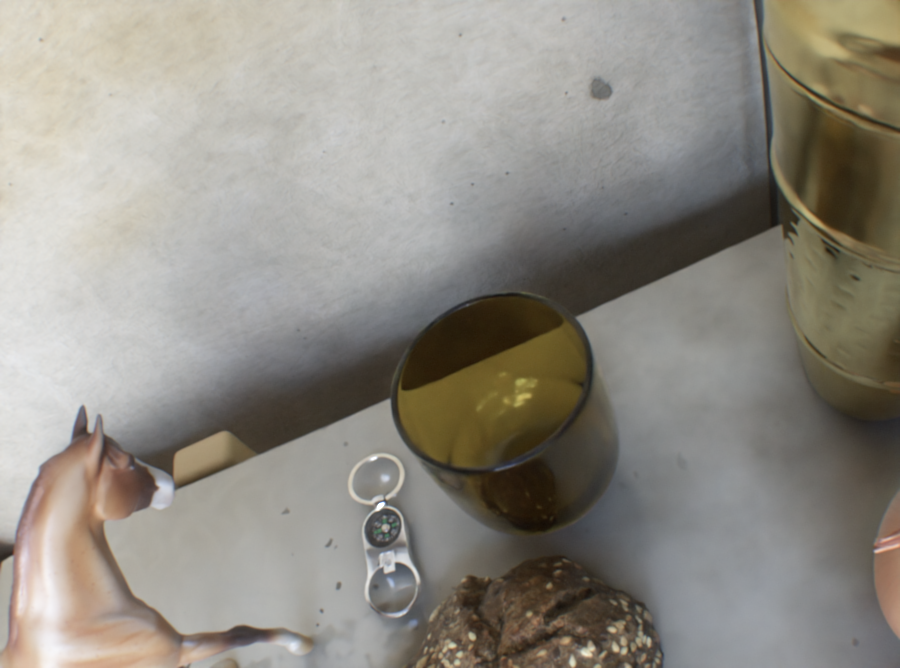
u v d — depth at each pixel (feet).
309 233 1.358
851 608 0.682
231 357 1.573
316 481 1.125
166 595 1.099
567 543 0.893
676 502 0.864
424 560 0.962
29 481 1.756
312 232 1.358
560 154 1.346
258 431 1.810
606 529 0.883
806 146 0.506
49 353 1.419
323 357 1.647
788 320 0.950
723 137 1.393
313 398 1.756
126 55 0.981
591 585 0.799
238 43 1.022
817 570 0.729
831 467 0.796
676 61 1.223
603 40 1.162
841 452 0.801
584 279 1.647
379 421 1.150
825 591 0.709
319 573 1.014
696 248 1.651
